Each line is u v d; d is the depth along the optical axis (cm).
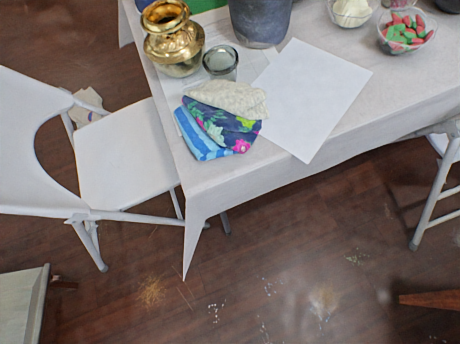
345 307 108.2
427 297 83.6
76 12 206.2
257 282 115.3
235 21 64.0
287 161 58.6
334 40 68.1
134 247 126.9
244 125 55.7
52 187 75.5
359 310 107.3
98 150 100.0
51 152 154.4
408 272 111.0
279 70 65.7
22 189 68.6
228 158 57.3
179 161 58.2
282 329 107.3
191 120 59.0
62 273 125.3
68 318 117.1
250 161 56.4
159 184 89.6
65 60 185.1
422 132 85.6
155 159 94.5
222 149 57.0
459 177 125.0
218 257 121.2
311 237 120.7
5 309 88.9
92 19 200.7
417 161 130.2
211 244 123.9
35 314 87.3
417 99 58.5
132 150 98.0
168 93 66.3
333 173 132.0
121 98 165.9
